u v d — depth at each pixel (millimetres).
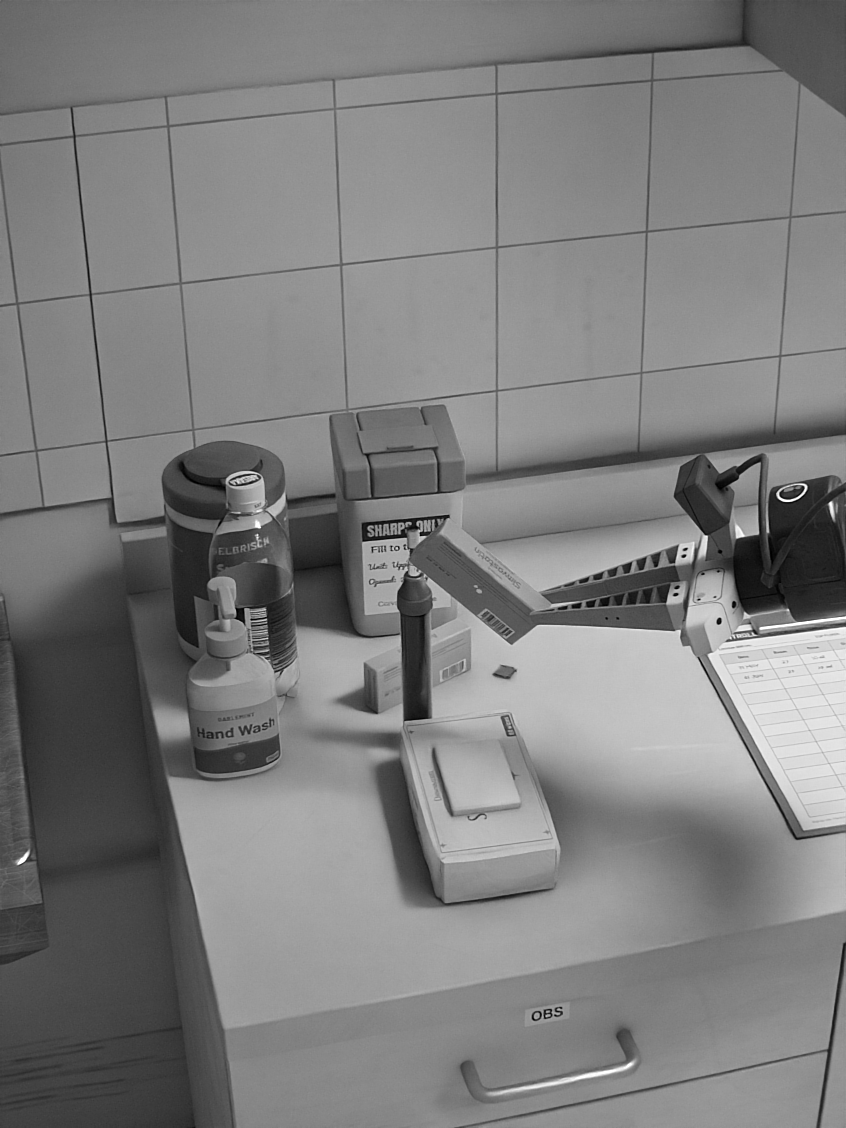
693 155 1831
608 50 1762
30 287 1737
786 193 1876
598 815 1589
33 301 1745
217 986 1425
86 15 1630
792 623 1804
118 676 1978
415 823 1558
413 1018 1430
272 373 1841
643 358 1932
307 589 1889
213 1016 1509
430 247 1814
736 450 1989
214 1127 1792
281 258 1783
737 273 1909
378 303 1831
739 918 1479
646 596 1480
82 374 1793
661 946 1457
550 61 1749
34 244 1717
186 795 1619
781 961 1527
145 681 1765
